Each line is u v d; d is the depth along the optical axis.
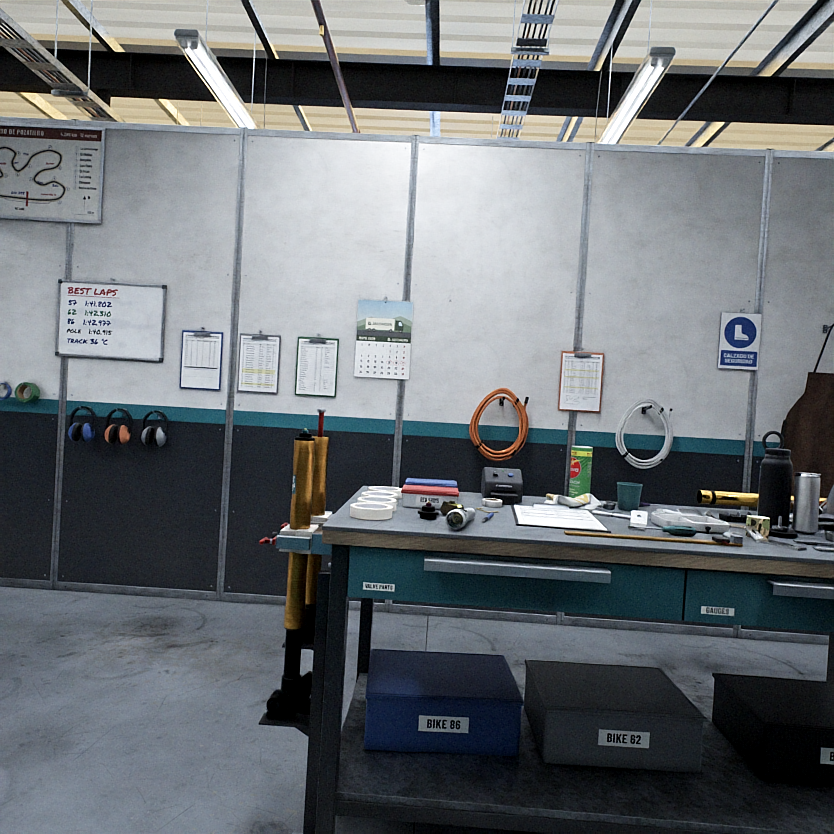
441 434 3.436
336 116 6.814
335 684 1.422
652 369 3.387
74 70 5.551
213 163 3.460
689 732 1.597
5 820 1.657
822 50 5.159
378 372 3.434
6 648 2.722
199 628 3.072
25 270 3.510
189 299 3.478
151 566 3.509
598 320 3.394
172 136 3.467
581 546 1.375
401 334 3.426
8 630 2.921
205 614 3.273
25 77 5.569
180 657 2.724
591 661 2.945
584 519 1.657
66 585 3.528
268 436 3.473
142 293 3.475
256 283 3.462
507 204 3.403
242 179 3.454
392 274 3.432
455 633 3.204
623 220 3.380
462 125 6.827
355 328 3.445
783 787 1.565
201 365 3.470
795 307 3.353
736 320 3.358
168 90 5.451
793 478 3.289
